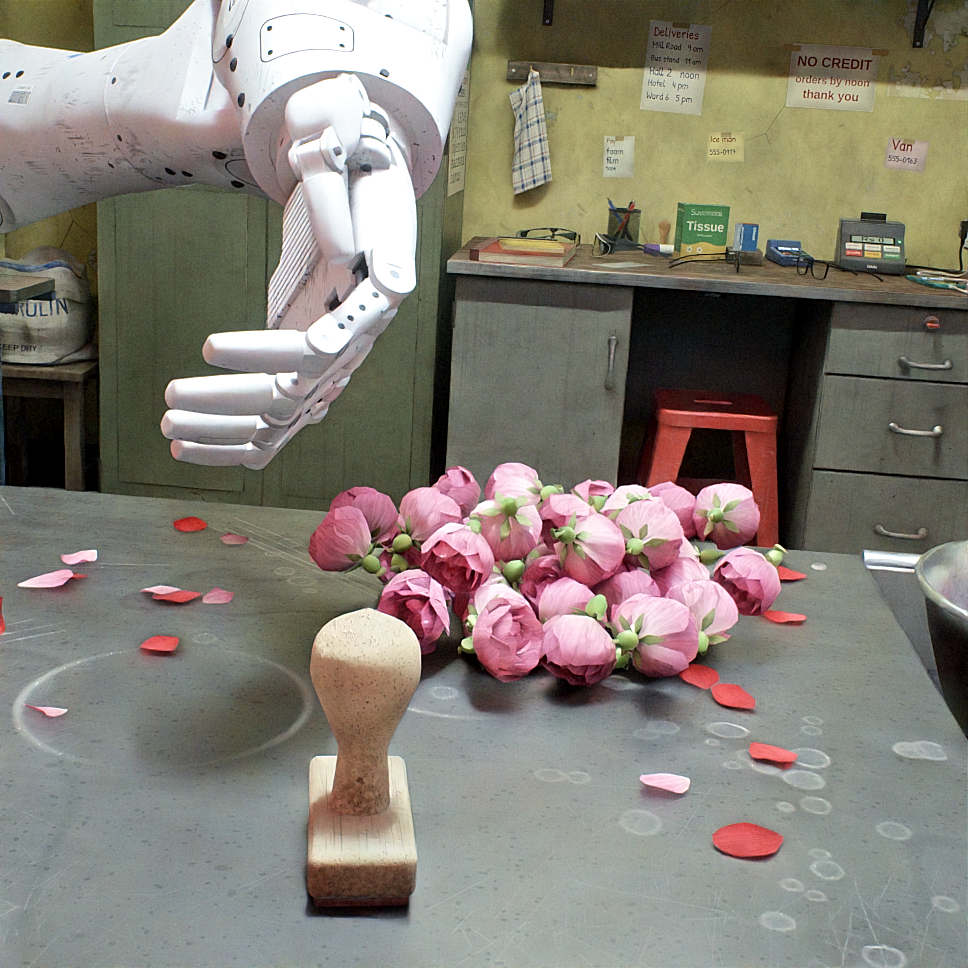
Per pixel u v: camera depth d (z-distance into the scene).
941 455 2.950
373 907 0.380
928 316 2.875
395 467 3.155
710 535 0.626
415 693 0.519
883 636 0.609
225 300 3.083
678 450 3.067
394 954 0.359
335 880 0.373
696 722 0.510
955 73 3.287
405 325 3.067
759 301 3.401
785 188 3.387
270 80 0.533
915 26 3.261
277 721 0.489
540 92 3.332
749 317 3.413
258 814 0.425
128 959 0.350
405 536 0.572
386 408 3.120
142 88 0.691
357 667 0.374
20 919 0.364
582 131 3.389
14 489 0.744
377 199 0.485
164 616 0.579
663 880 0.403
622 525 0.579
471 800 0.442
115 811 0.421
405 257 0.475
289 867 0.397
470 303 2.942
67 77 0.748
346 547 0.568
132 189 0.764
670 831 0.431
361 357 0.490
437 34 0.582
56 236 3.558
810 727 0.512
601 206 3.432
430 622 0.530
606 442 2.999
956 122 3.316
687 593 0.555
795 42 3.297
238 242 3.047
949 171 3.347
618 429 2.989
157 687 0.510
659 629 0.504
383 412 3.123
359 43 0.546
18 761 0.448
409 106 0.541
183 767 0.451
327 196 0.438
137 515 0.713
